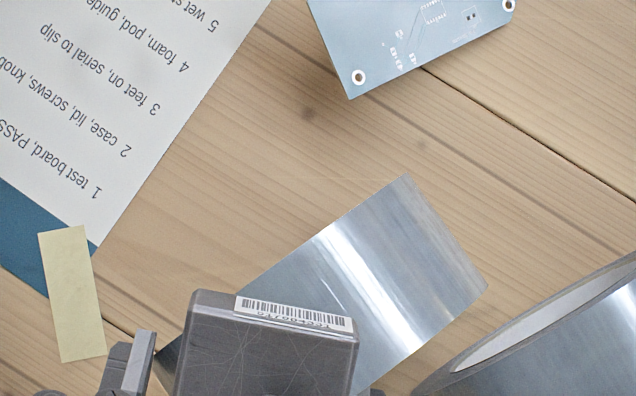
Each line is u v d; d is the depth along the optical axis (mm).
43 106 632
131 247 631
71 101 632
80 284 630
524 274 630
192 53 633
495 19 627
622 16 633
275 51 633
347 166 632
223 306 395
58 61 633
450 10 619
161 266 631
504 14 629
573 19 633
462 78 633
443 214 631
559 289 630
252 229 631
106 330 630
